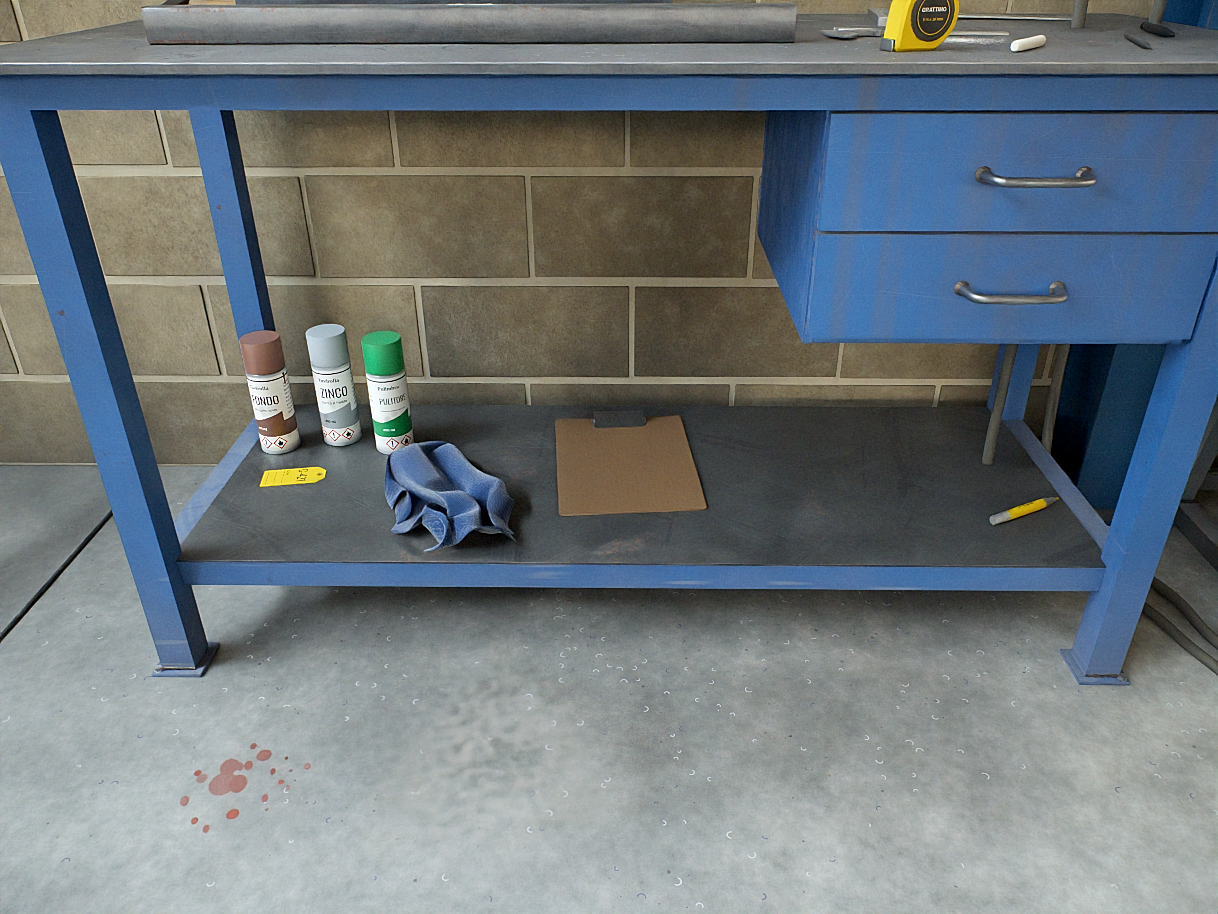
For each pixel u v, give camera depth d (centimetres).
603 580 133.8
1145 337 111.4
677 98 98.7
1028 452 160.8
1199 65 92.7
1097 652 135.2
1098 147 100.9
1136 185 102.8
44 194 104.6
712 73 93.7
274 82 98.5
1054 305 109.7
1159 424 118.5
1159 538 125.3
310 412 173.9
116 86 98.9
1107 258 106.9
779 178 133.4
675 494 147.8
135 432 122.0
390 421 156.4
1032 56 96.7
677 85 98.0
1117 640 134.1
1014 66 93.0
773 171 139.4
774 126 138.6
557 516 142.8
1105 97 98.0
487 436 165.5
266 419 156.5
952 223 105.0
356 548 135.6
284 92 98.9
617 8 106.6
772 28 107.6
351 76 98.1
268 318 166.8
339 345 154.4
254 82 98.5
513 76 97.8
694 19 107.1
